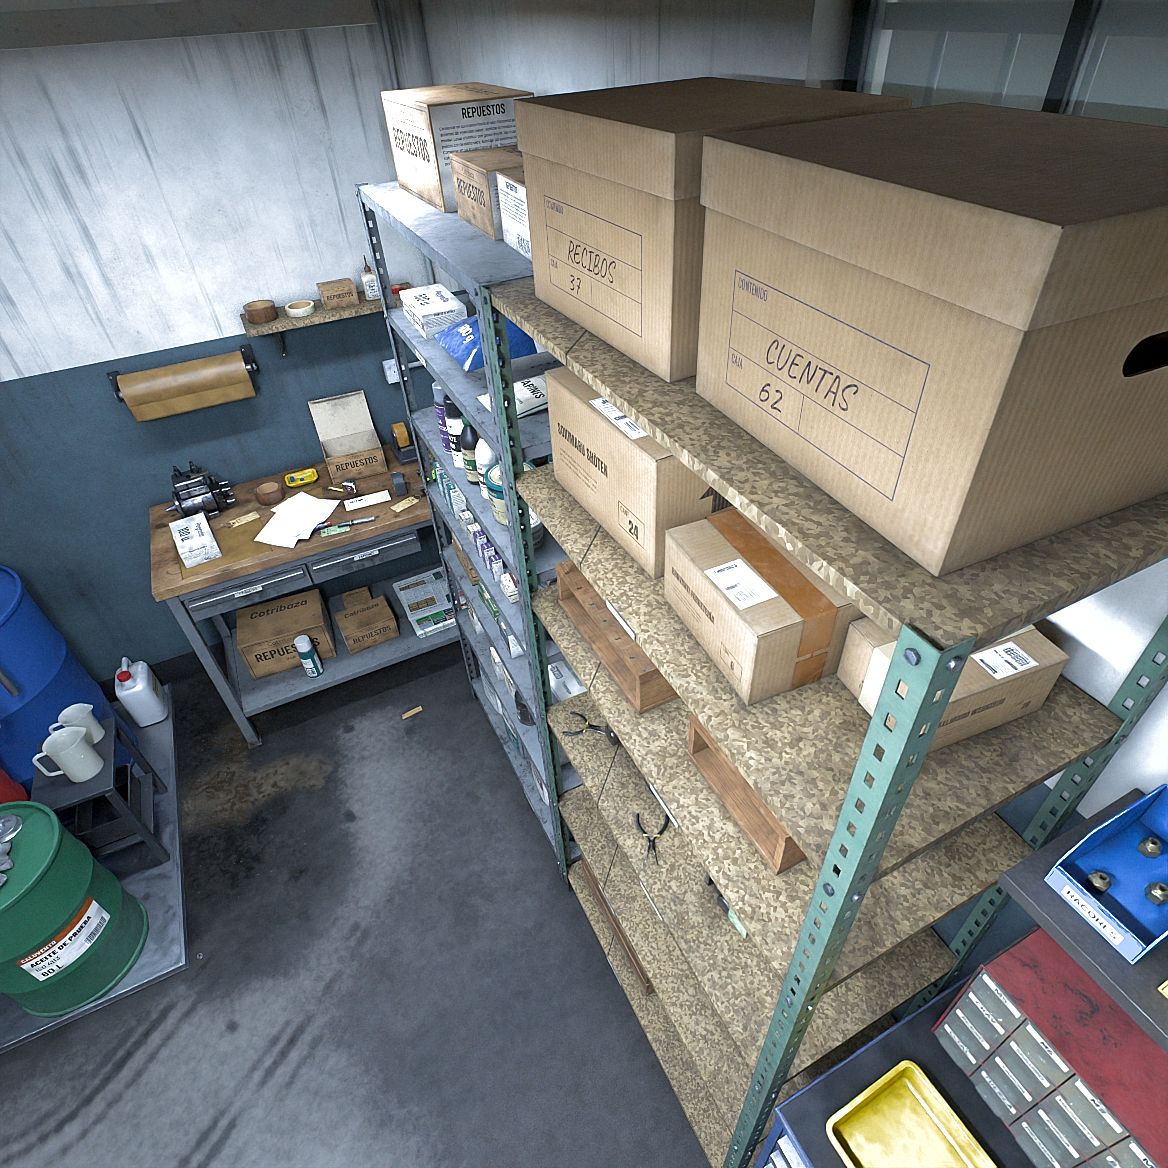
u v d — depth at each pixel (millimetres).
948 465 518
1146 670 836
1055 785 1008
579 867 2380
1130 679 857
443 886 2454
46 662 2476
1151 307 470
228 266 2441
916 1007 1528
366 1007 2172
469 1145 1901
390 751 2902
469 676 2996
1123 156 517
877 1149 1110
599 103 876
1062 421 506
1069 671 935
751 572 926
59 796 2269
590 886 2302
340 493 2784
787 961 973
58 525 2664
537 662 1693
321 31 2201
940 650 503
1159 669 821
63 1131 1965
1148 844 817
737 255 679
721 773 1191
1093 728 873
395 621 3078
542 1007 2150
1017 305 428
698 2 1152
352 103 2339
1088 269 418
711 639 967
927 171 510
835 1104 1159
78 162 2120
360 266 2628
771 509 645
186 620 2494
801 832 785
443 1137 1917
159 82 2101
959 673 530
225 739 2987
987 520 543
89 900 2112
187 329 2492
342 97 2318
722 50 1139
